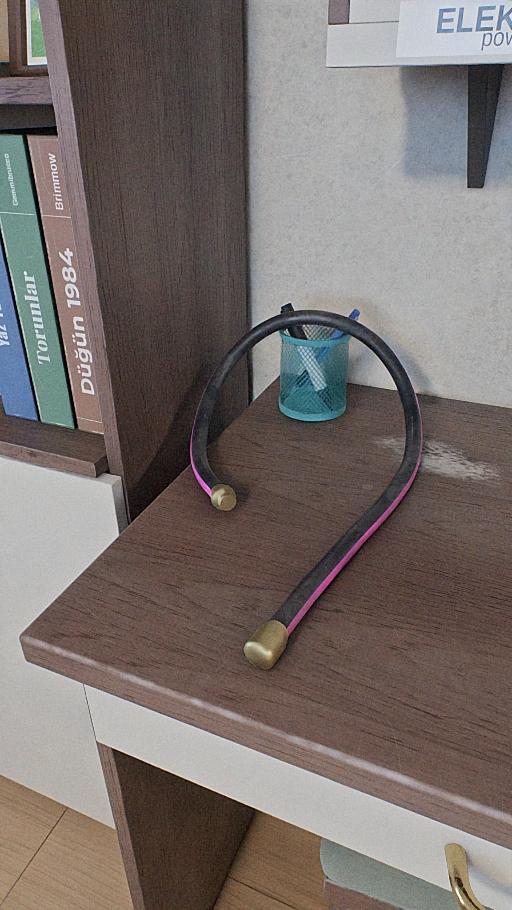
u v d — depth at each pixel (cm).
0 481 66.7
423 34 42.0
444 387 78.0
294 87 68.5
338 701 38.1
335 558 47.4
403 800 34.5
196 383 72.2
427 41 42.1
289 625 41.4
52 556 69.5
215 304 72.8
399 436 67.7
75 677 42.4
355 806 40.3
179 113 58.0
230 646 42.0
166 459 69.0
